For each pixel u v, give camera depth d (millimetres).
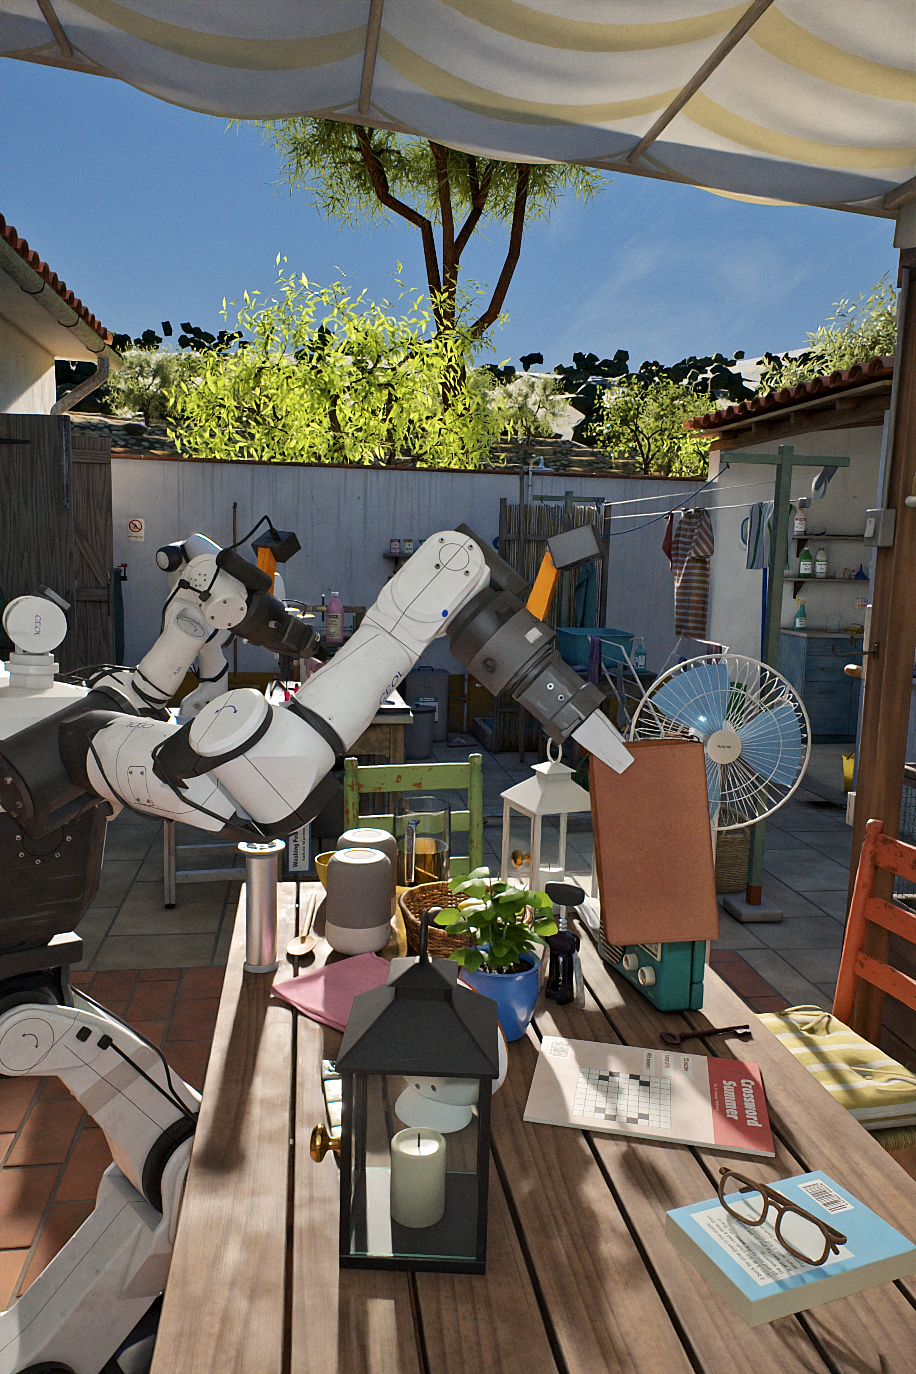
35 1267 2008
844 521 8137
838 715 7827
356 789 2500
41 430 5591
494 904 1401
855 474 8094
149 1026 2997
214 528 7455
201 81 1947
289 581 7586
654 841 989
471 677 7888
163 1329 890
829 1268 951
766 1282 930
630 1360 870
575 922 1880
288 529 7531
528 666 982
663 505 7909
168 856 3922
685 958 1503
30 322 6220
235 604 1551
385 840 1803
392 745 3694
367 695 934
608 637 6052
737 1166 1146
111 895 4089
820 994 3345
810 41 1656
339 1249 964
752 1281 930
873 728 2527
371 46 1867
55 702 1185
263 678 7662
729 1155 1167
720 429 7531
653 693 8118
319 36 1814
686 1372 860
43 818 1043
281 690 4209
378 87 2045
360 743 3681
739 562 8063
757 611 8143
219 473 7405
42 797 1023
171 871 3928
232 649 7598
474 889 1361
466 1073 929
